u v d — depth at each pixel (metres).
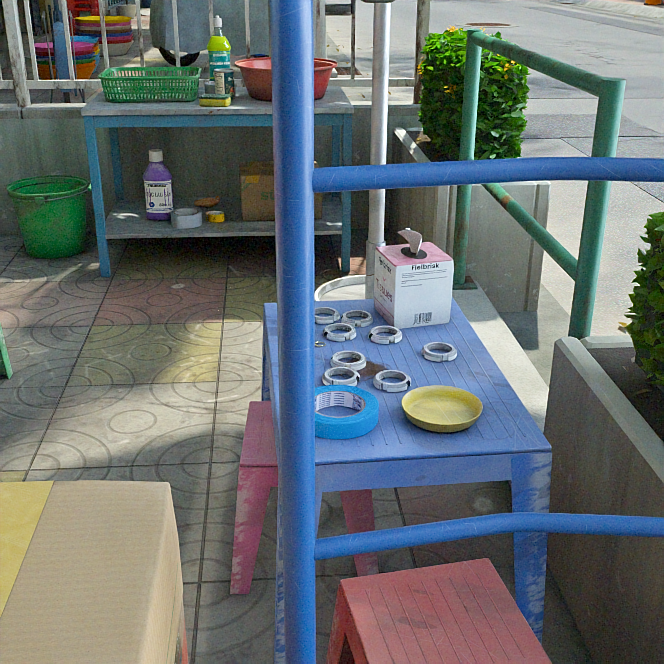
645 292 1.331
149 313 2.710
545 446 1.198
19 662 0.532
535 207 2.619
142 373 2.325
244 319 2.670
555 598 1.525
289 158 0.515
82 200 3.172
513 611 1.124
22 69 3.226
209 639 1.429
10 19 3.151
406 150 3.063
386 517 1.740
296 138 0.509
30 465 1.907
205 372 2.333
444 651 1.059
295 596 0.655
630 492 1.236
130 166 3.372
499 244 2.653
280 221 0.534
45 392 2.222
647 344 1.327
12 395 2.205
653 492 1.161
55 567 0.614
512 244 2.656
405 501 1.791
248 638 1.431
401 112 3.375
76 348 2.468
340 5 1.871
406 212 3.101
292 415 0.589
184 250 3.281
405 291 1.538
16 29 3.167
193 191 3.434
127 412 2.128
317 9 3.241
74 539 0.643
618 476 1.277
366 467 1.174
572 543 1.481
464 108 2.403
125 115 2.790
